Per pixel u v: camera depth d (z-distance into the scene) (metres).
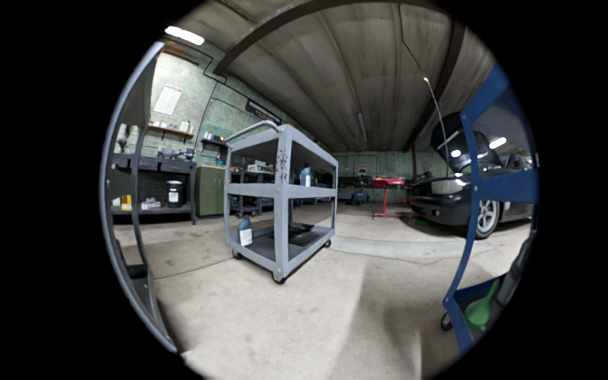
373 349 0.197
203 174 1.580
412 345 0.150
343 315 0.409
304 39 1.280
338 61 1.866
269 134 0.597
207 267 0.579
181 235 0.853
